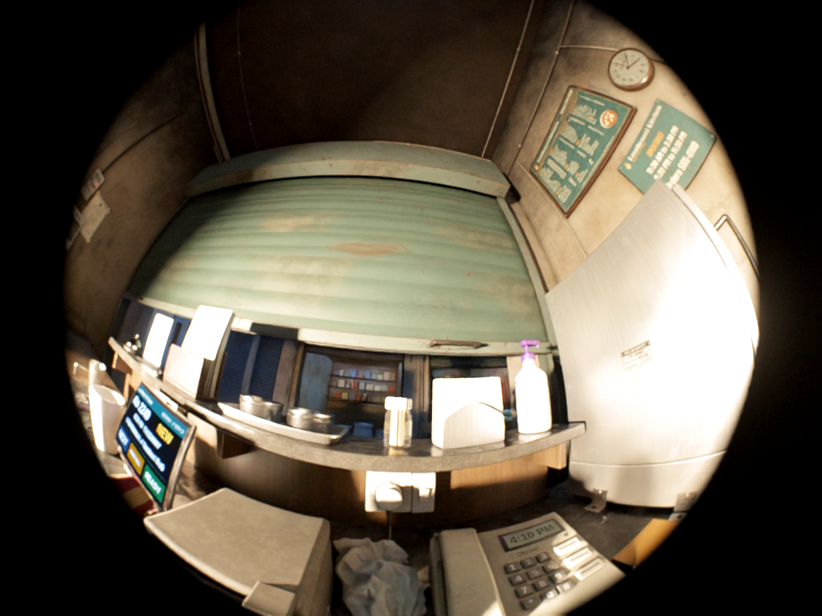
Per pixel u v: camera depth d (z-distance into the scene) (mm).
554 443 232
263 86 833
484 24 456
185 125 542
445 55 807
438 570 82
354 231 808
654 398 130
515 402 768
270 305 576
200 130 754
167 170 610
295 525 91
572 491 209
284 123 1273
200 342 294
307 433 225
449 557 88
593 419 247
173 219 780
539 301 717
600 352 275
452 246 823
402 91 1146
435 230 875
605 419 219
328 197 951
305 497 229
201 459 194
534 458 307
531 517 191
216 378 285
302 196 943
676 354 108
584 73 316
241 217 807
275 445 193
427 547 160
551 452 268
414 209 950
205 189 871
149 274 511
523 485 277
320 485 251
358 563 97
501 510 246
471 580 51
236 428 188
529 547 87
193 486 111
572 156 669
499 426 289
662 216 130
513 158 1261
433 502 238
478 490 275
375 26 546
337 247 749
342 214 866
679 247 107
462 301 679
